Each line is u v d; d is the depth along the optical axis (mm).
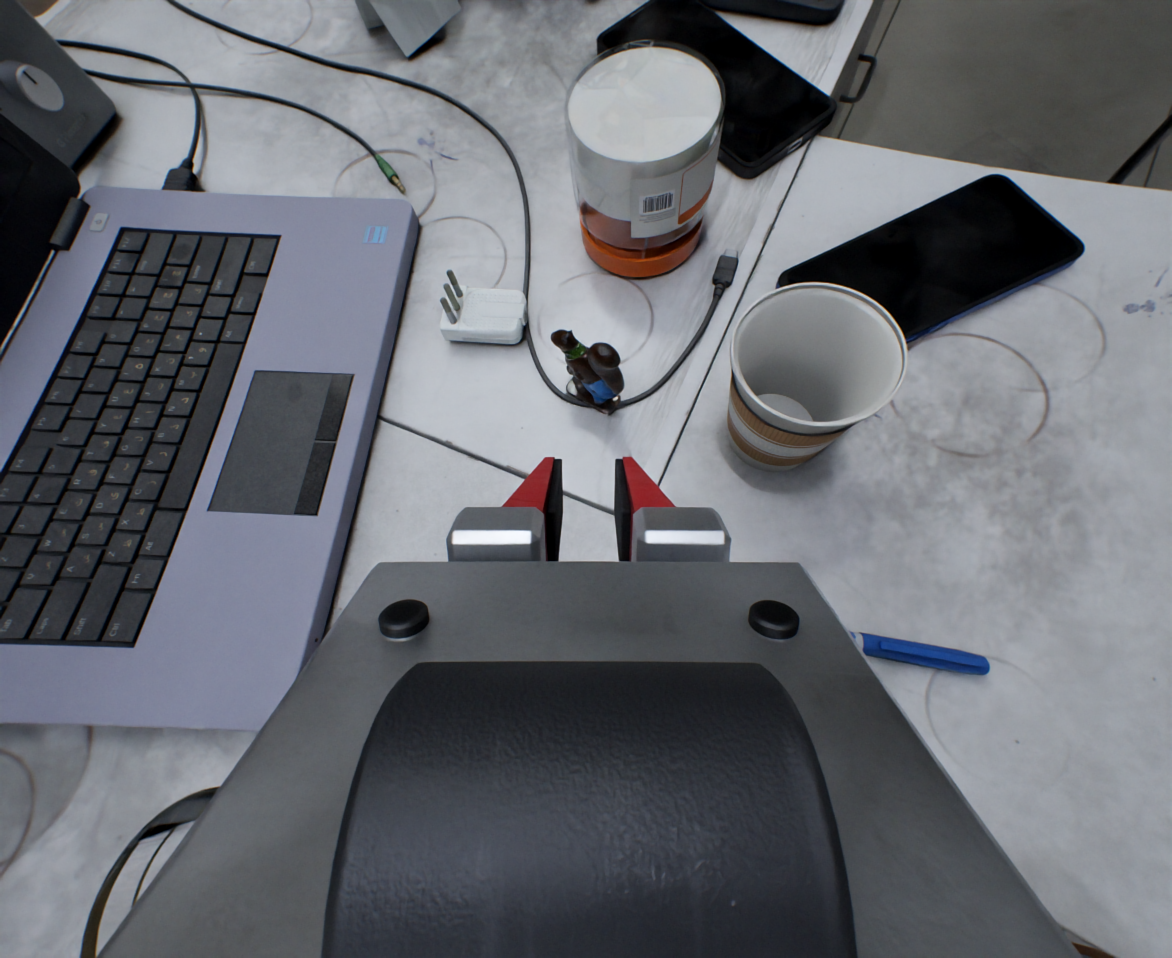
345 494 288
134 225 364
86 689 264
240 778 51
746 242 343
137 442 309
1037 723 242
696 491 289
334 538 280
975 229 320
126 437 311
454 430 314
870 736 55
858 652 65
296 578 274
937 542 270
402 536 294
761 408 219
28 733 275
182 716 256
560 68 410
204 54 442
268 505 290
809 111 362
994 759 238
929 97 1367
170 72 437
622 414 308
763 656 65
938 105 1356
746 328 237
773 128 360
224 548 283
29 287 346
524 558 91
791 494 284
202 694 258
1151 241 317
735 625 70
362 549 293
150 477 301
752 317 236
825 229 341
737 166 356
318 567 275
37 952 246
